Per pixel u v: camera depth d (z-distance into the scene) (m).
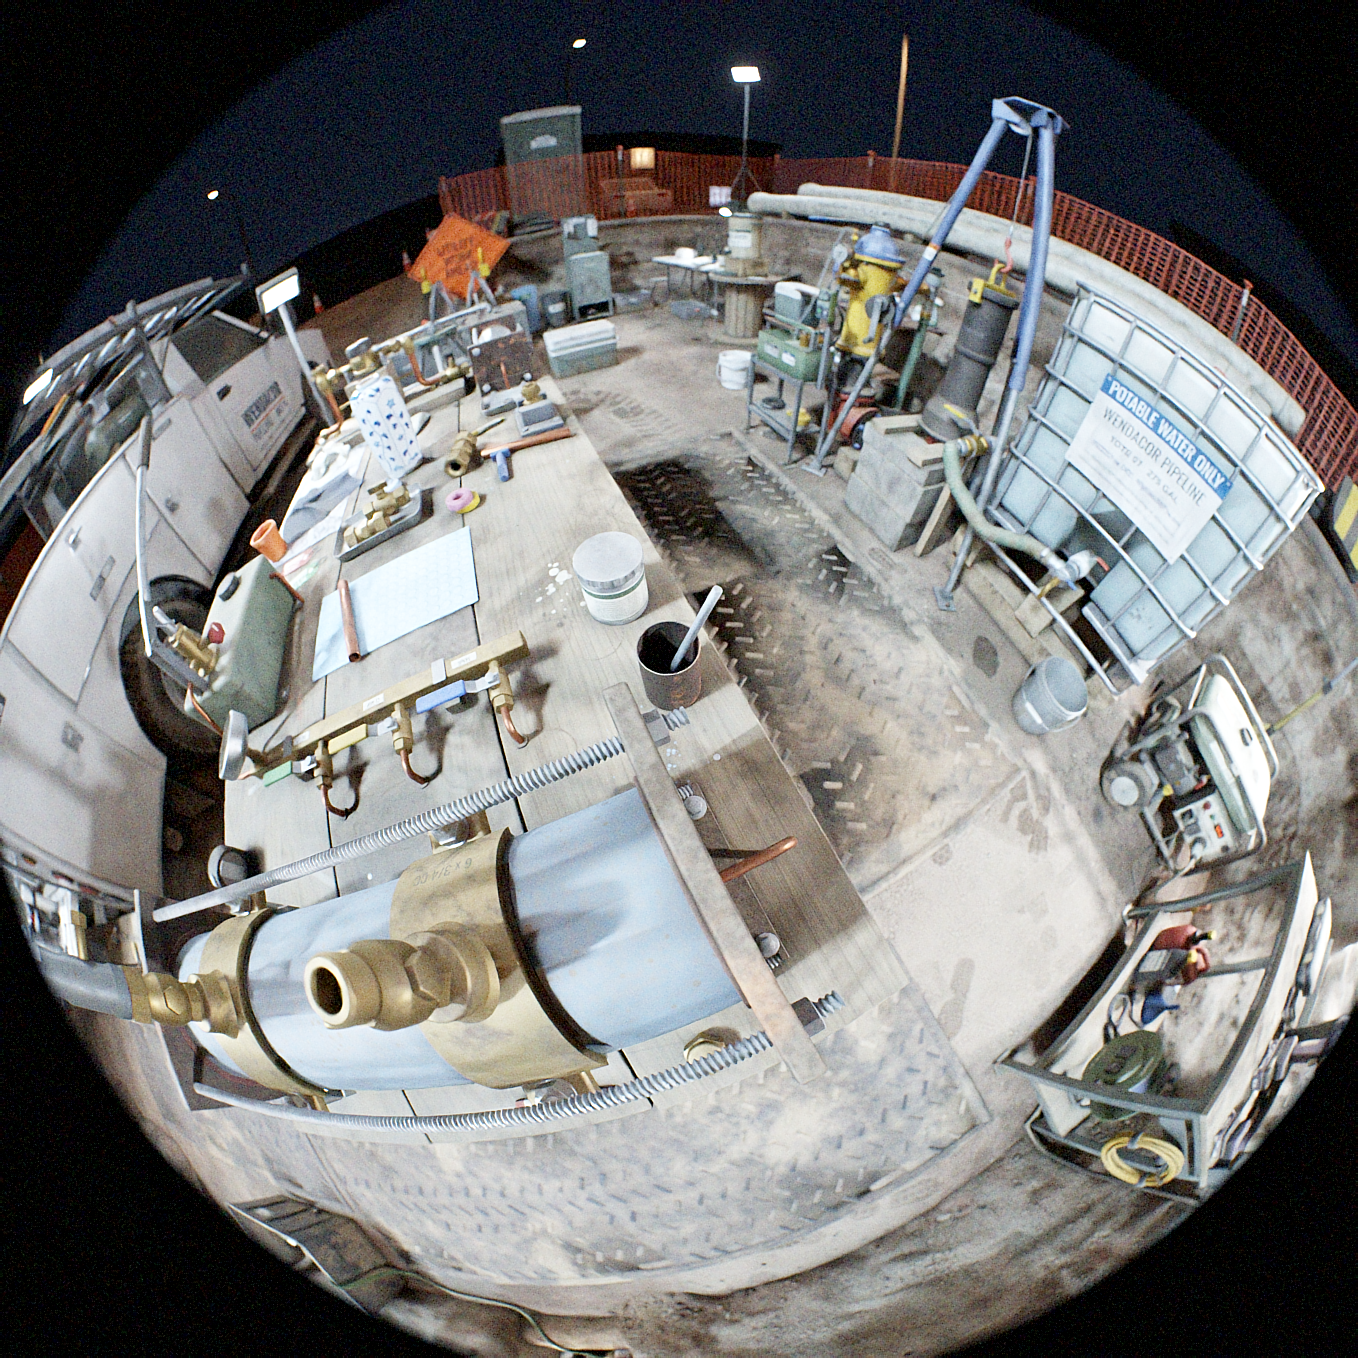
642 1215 0.500
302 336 2.069
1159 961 0.590
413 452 0.753
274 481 1.809
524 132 2.293
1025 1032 0.781
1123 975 0.672
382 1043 0.139
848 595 1.695
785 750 1.347
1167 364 0.505
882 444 1.599
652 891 0.204
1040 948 0.939
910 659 1.536
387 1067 0.136
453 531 0.653
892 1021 0.881
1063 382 0.873
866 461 1.741
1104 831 1.127
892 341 2.858
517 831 0.404
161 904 0.123
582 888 0.206
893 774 1.300
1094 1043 0.569
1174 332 0.955
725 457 2.219
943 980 0.936
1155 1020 0.524
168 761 0.796
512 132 2.228
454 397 0.982
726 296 3.143
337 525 0.691
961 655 1.555
